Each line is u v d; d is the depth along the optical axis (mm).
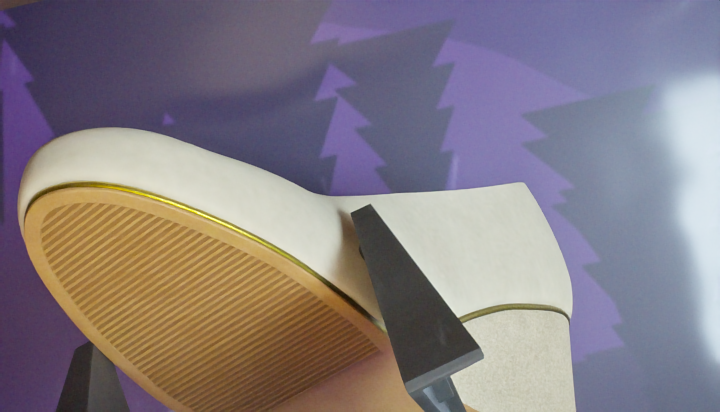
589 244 629
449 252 441
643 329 629
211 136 629
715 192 629
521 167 629
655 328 629
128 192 341
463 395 418
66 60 629
